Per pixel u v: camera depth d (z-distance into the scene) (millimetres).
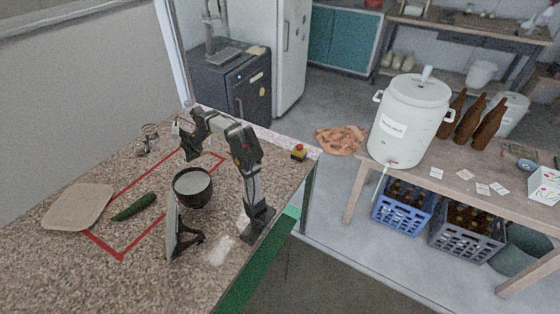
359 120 3142
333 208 2250
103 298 947
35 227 1151
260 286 1798
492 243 1720
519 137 2920
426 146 1429
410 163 1482
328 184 2439
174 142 1551
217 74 2073
